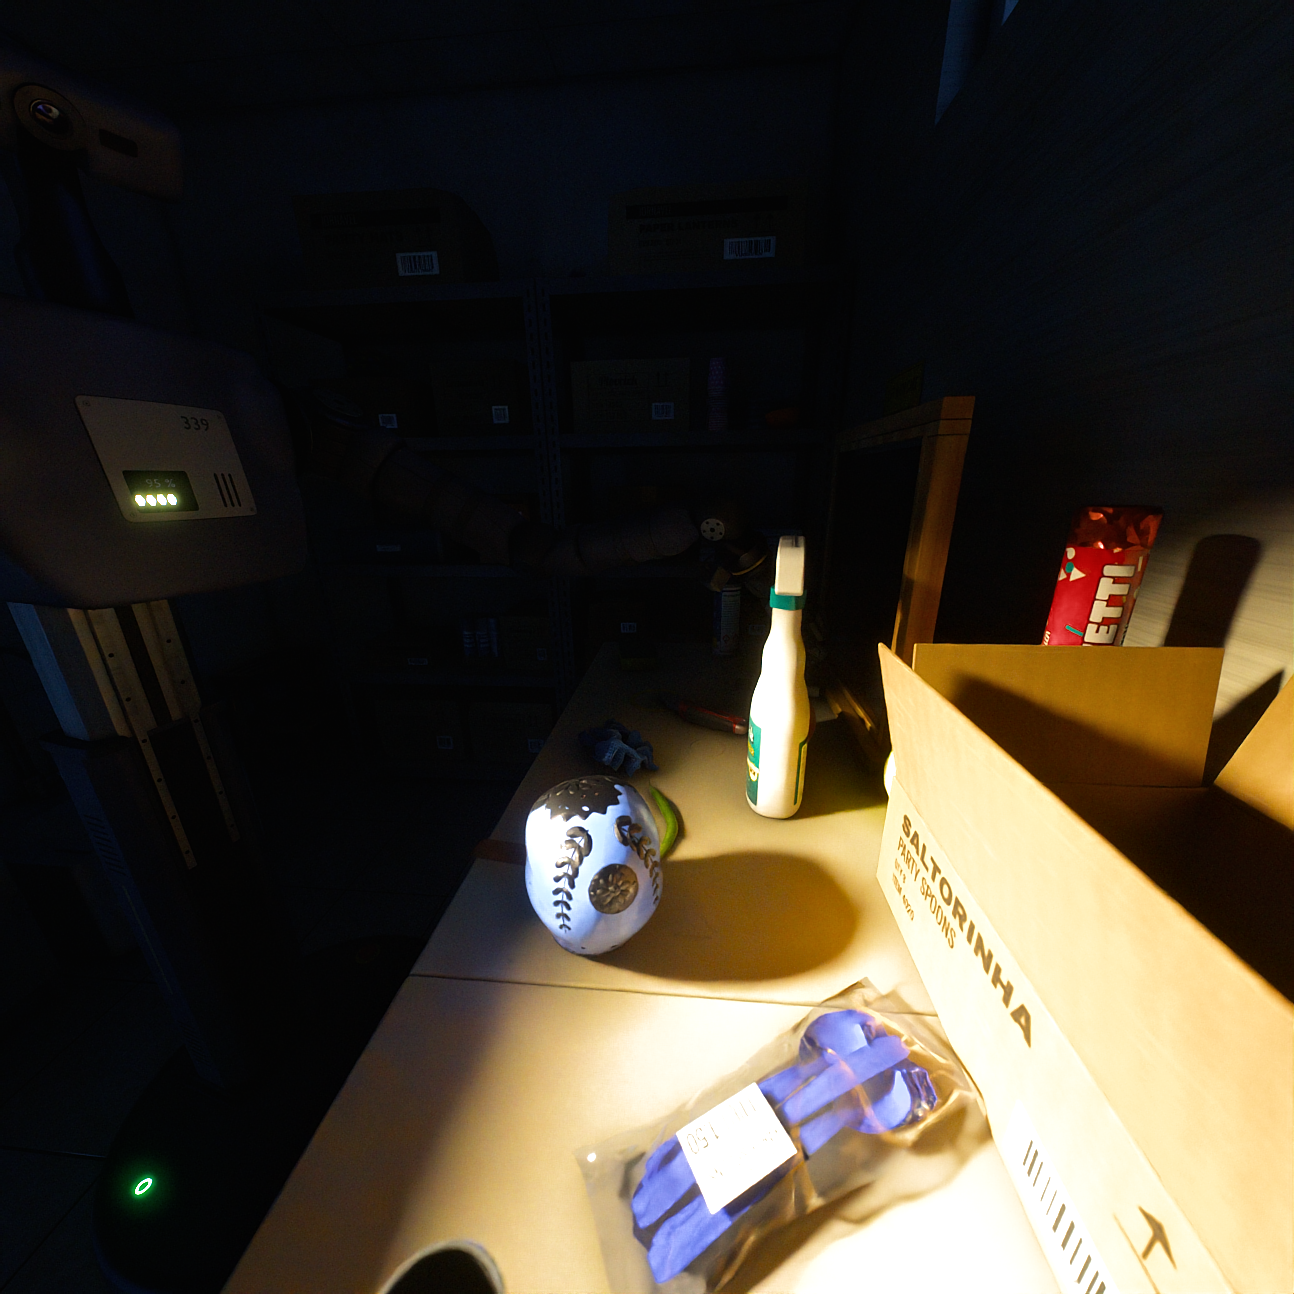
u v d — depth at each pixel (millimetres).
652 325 1849
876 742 590
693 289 1469
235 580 560
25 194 435
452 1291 121
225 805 747
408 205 1465
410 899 1527
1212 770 411
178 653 682
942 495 466
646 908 320
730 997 324
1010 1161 238
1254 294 386
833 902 394
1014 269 683
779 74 1598
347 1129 259
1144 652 355
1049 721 368
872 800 519
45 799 1501
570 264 1816
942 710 260
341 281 1541
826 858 440
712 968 342
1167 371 457
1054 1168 209
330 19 1419
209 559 534
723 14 1417
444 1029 306
